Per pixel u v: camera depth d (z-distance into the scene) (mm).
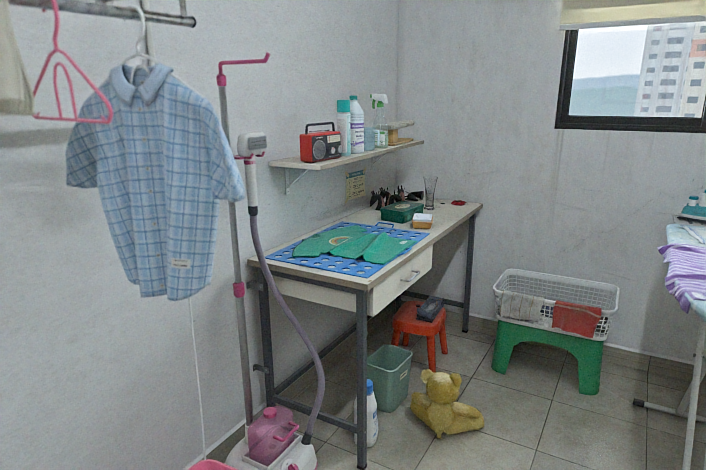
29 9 1178
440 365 2712
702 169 2288
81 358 1424
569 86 2539
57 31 941
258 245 1708
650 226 2457
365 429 1931
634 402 2345
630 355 2657
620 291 2607
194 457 1888
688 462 1712
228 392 2006
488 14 2580
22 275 1251
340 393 2473
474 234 2896
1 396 1249
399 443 2122
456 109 2795
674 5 2153
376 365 2412
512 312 2482
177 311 1711
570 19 2365
